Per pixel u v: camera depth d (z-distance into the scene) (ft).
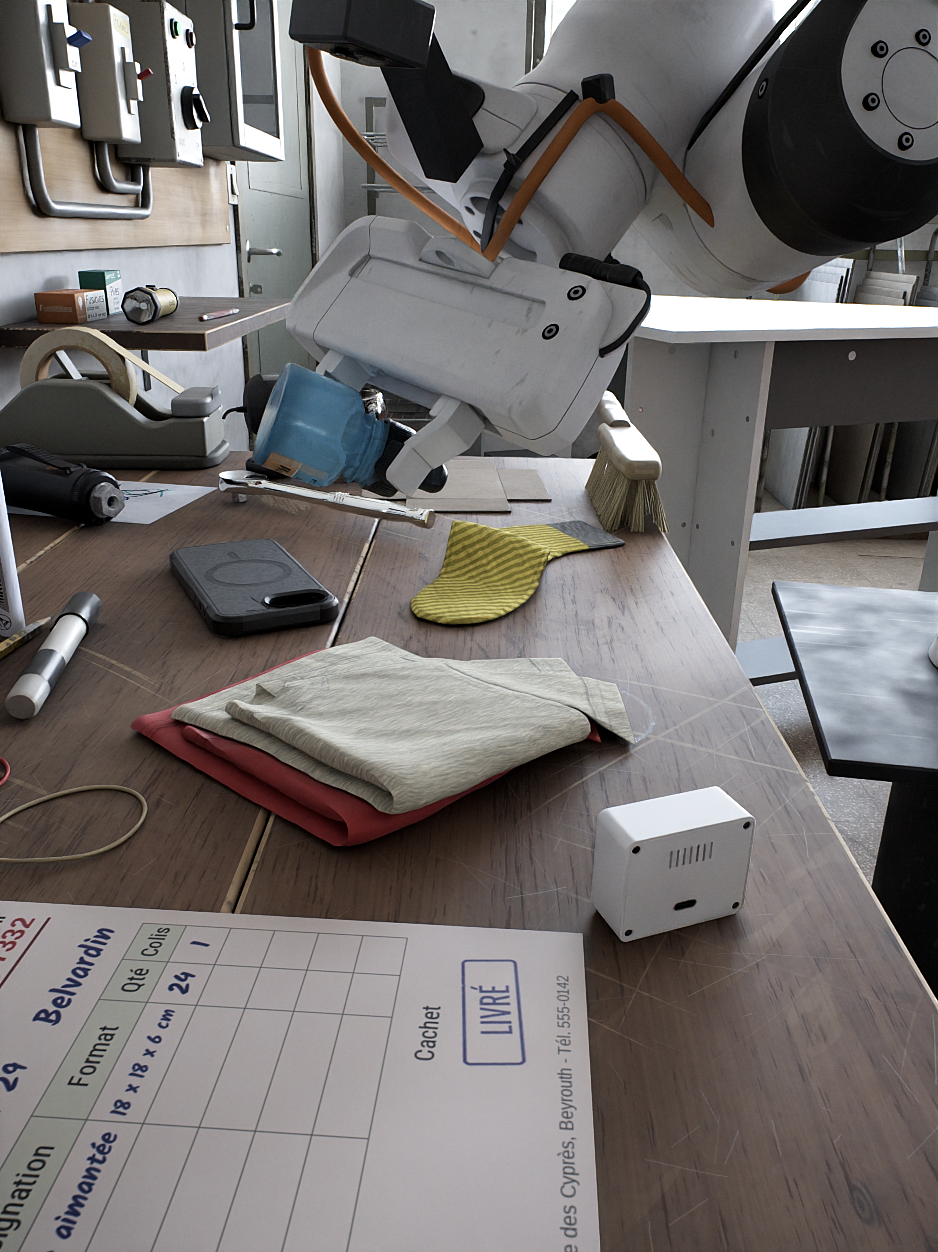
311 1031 0.955
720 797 1.127
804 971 1.054
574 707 1.532
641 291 1.397
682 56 1.521
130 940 1.072
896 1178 0.823
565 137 1.454
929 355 6.833
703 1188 0.811
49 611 1.992
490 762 1.328
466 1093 0.890
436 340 1.507
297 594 1.997
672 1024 0.979
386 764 1.260
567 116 1.488
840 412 6.730
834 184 1.352
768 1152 0.844
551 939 1.086
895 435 12.052
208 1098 0.879
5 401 3.860
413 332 1.544
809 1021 0.986
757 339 5.970
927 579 8.696
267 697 1.537
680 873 1.083
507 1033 0.957
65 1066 0.910
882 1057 0.945
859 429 12.431
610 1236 0.771
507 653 1.836
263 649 1.832
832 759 1.958
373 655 1.746
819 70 1.314
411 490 1.509
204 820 1.300
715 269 1.689
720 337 5.873
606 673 1.761
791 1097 0.899
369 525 2.616
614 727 1.528
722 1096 0.898
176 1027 0.956
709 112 1.564
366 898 1.155
